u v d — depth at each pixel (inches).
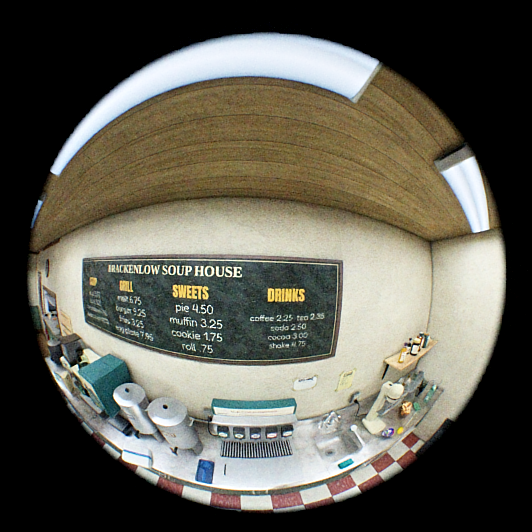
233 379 31.51
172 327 29.55
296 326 32.55
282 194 31.65
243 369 31.91
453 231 22.80
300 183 26.56
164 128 9.68
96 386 10.32
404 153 10.30
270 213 33.81
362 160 16.06
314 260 33.48
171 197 29.20
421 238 40.98
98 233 27.56
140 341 28.09
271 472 12.35
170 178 21.75
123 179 16.31
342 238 35.58
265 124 12.44
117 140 6.97
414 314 38.96
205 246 32.05
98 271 26.63
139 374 27.98
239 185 27.96
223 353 30.64
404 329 38.02
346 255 35.53
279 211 34.05
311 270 33.30
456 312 23.77
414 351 31.07
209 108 8.77
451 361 18.18
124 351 27.78
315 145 15.57
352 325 35.20
